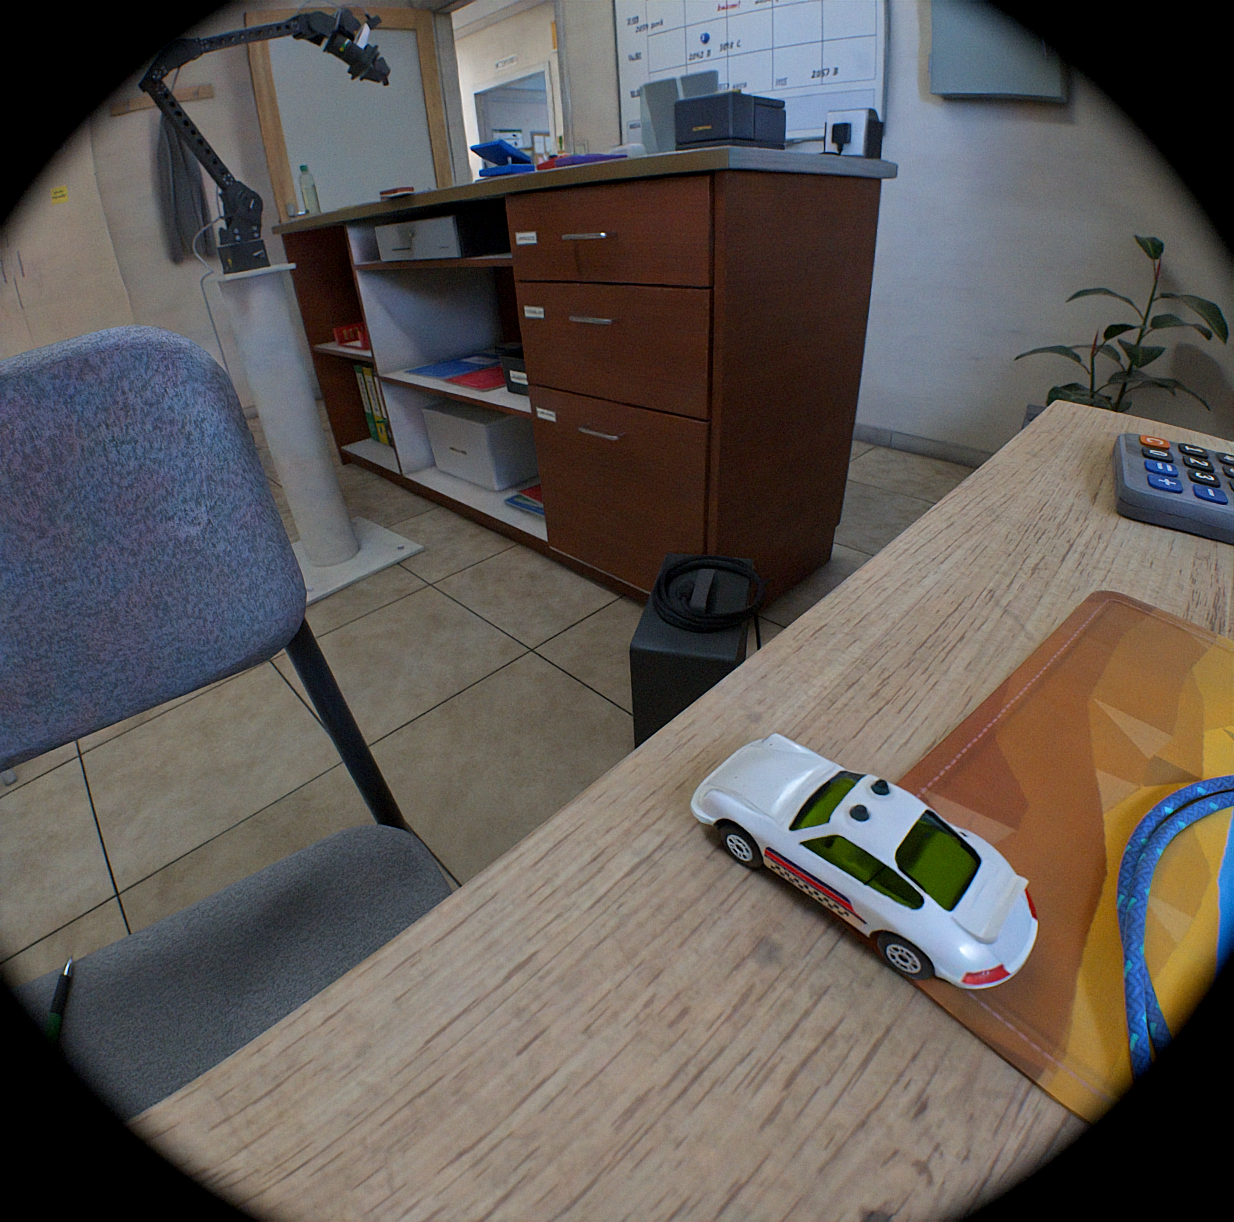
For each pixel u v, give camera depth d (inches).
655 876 5.25
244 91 106.90
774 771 5.36
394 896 16.92
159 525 12.65
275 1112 3.74
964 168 69.17
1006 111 62.51
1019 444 13.37
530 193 49.41
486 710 49.61
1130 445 11.60
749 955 4.61
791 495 54.52
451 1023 4.30
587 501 57.50
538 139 340.34
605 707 49.05
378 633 59.72
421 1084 3.94
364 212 62.72
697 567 43.03
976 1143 3.32
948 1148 3.33
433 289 79.72
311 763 45.71
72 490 11.57
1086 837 5.09
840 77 73.30
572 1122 3.71
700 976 4.51
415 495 88.56
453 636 58.53
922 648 7.59
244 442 12.97
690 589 39.03
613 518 55.82
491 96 311.33
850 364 53.67
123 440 11.75
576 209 43.33
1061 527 10.01
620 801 5.95
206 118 104.52
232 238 52.42
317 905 16.72
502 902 5.13
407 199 56.35
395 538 75.95
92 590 12.39
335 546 70.14
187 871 37.77
